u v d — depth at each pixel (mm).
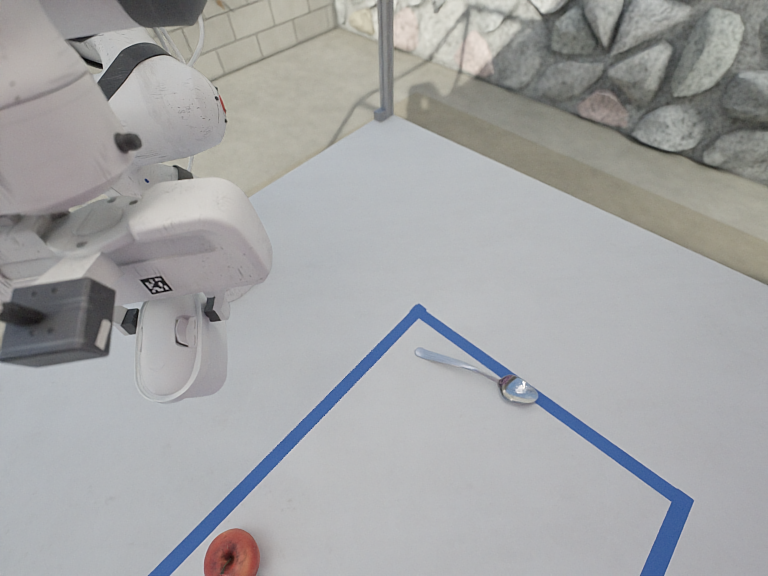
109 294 209
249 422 565
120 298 266
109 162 197
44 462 541
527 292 687
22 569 467
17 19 154
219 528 485
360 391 587
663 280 693
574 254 737
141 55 413
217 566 418
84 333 186
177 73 427
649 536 465
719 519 473
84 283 193
